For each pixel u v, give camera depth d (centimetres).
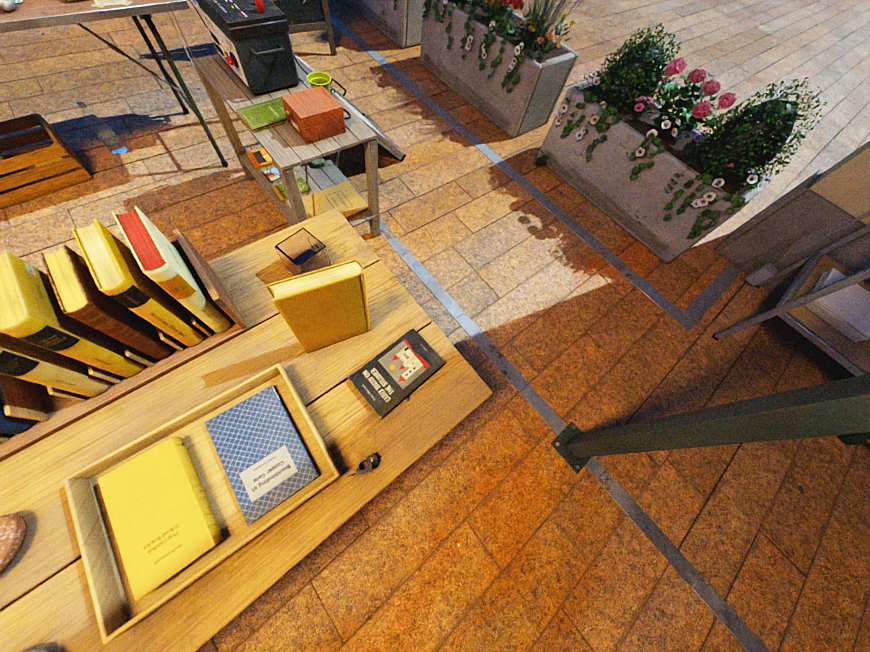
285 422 56.8
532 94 213.5
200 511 47.8
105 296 48.3
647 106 192.0
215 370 61.1
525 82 207.7
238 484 51.7
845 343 142.4
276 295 45.7
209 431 54.6
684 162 168.8
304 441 56.9
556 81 219.1
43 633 42.6
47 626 42.9
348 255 77.6
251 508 50.4
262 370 62.2
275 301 45.5
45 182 158.6
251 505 50.6
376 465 57.2
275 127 119.6
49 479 50.1
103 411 55.4
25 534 46.1
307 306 50.2
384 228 181.5
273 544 50.1
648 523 128.5
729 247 203.6
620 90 178.1
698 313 183.5
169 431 53.6
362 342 67.7
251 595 47.0
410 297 74.4
